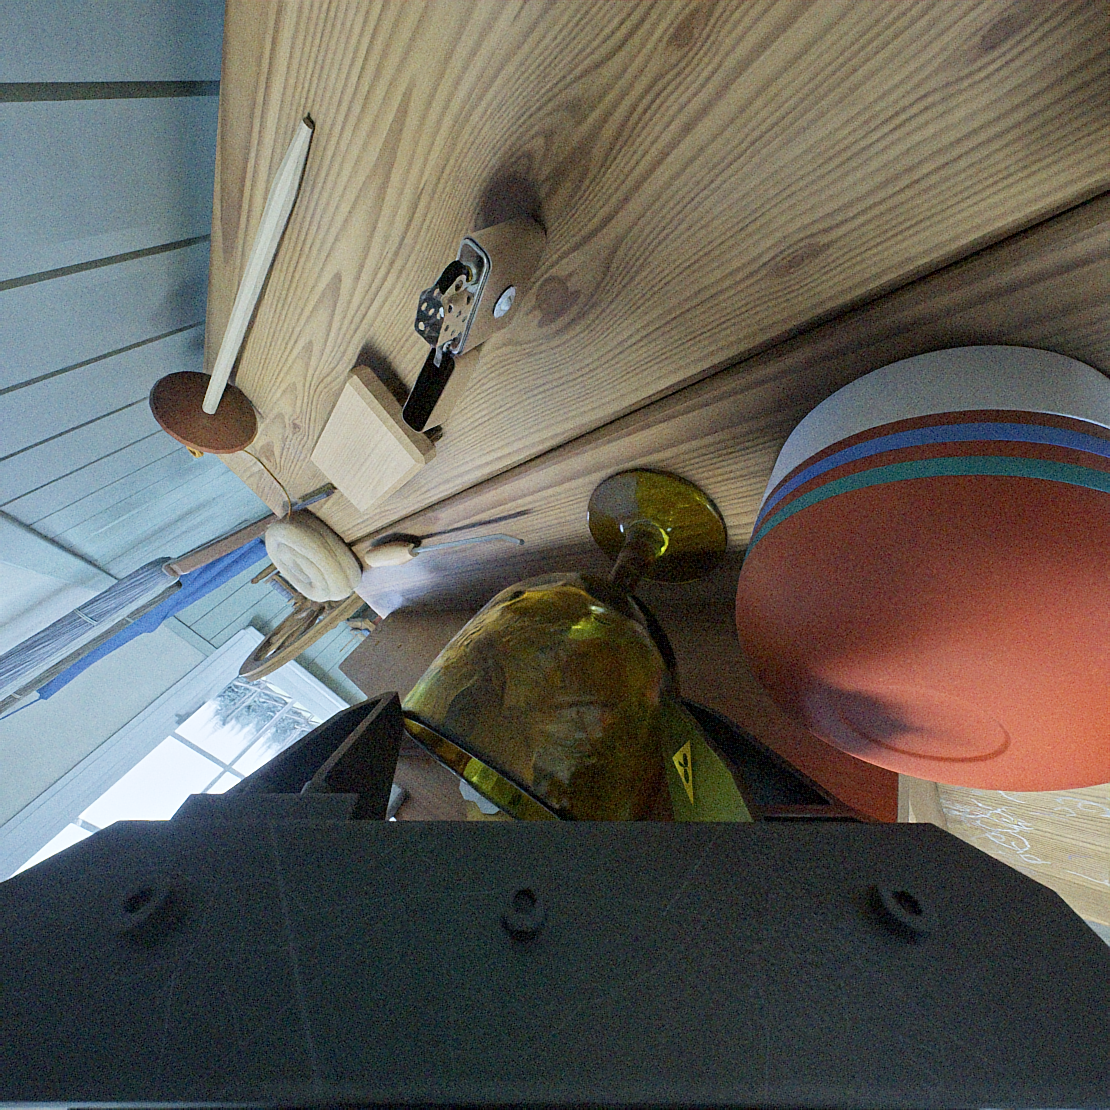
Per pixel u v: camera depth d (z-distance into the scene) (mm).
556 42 108
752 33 91
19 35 129
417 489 303
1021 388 87
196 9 152
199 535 1233
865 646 76
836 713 92
